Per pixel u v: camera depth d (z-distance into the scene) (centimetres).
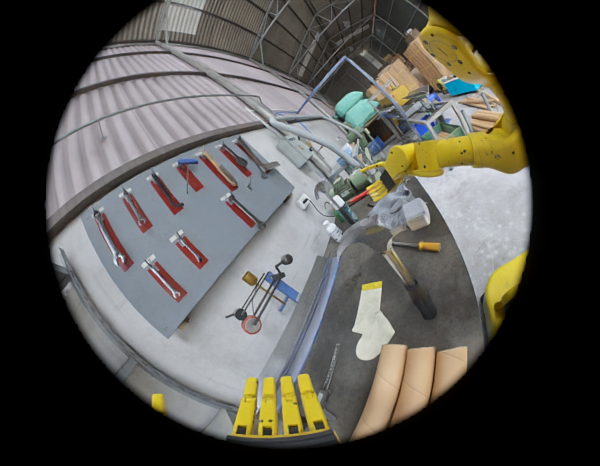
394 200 54.4
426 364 8.0
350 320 33.1
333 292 48.8
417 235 35.6
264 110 136.5
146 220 37.1
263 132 128.0
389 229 11.6
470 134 14.8
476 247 47.7
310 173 137.1
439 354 7.8
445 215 90.1
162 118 70.4
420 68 218.3
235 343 39.8
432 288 20.8
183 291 34.9
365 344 23.2
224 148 76.6
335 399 13.8
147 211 38.5
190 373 23.2
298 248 83.9
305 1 240.9
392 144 328.7
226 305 47.3
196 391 19.0
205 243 47.8
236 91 132.6
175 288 33.8
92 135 30.8
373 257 46.5
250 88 187.8
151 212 39.4
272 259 70.8
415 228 9.8
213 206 56.9
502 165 8.8
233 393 24.9
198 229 48.6
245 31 255.3
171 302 30.7
